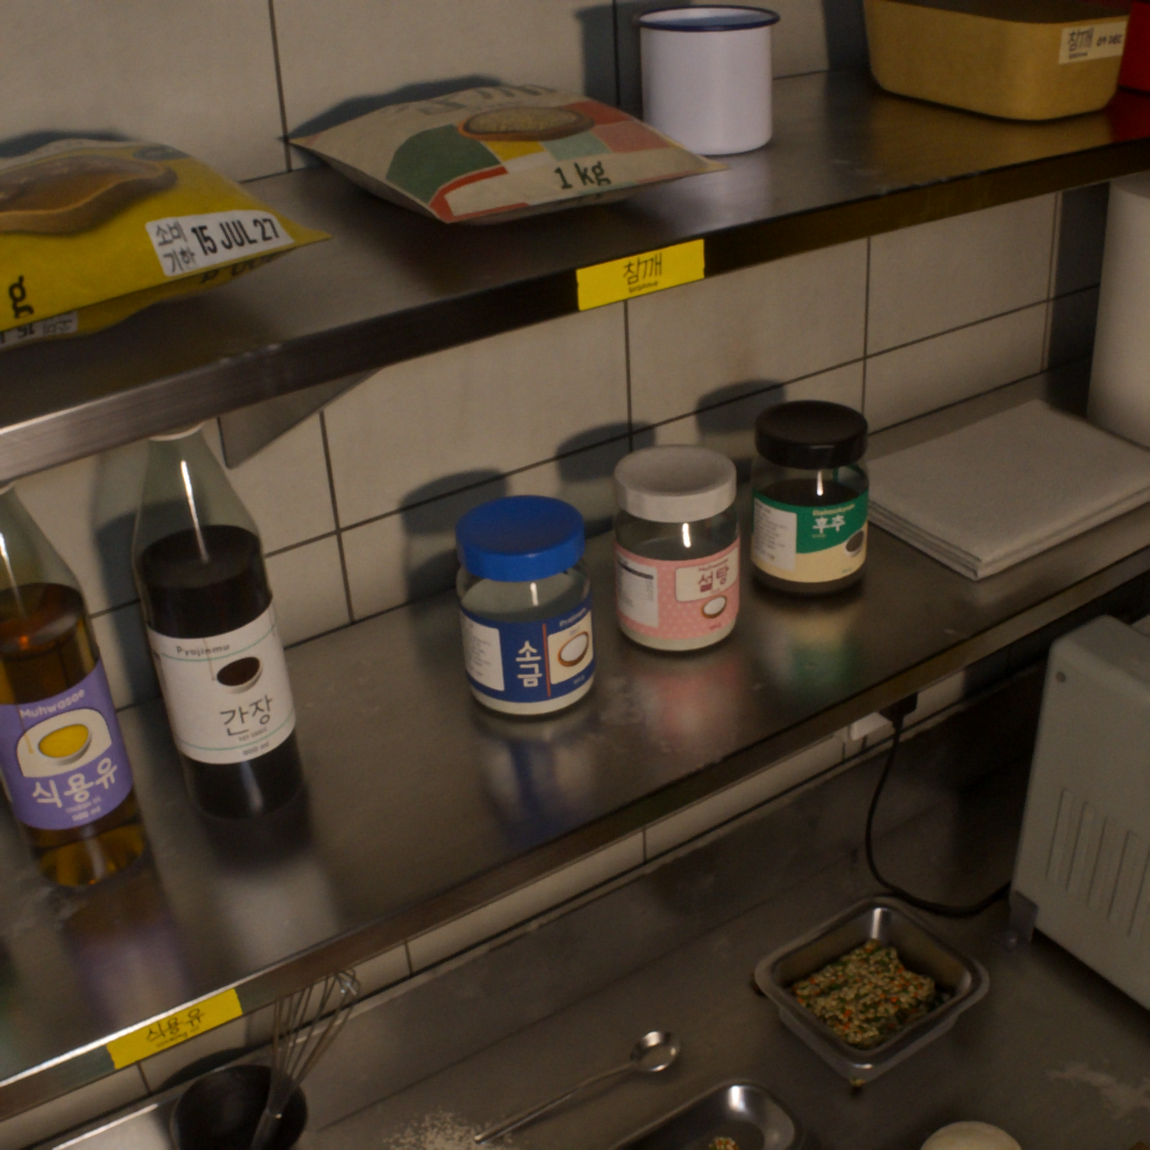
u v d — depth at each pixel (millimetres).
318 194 799
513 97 766
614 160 697
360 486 989
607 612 1018
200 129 818
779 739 892
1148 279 1139
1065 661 1204
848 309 1190
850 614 1002
